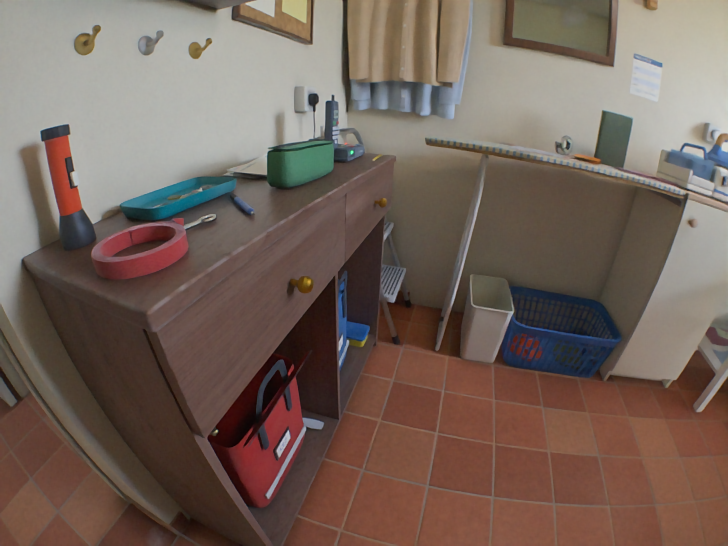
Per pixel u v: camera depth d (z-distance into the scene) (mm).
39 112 265
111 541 539
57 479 635
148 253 261
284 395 706
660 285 925
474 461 906
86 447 465
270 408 584
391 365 1306
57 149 259
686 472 714
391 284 1445
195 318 279
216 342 315
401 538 692
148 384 287
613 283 1270
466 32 995
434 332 1511
